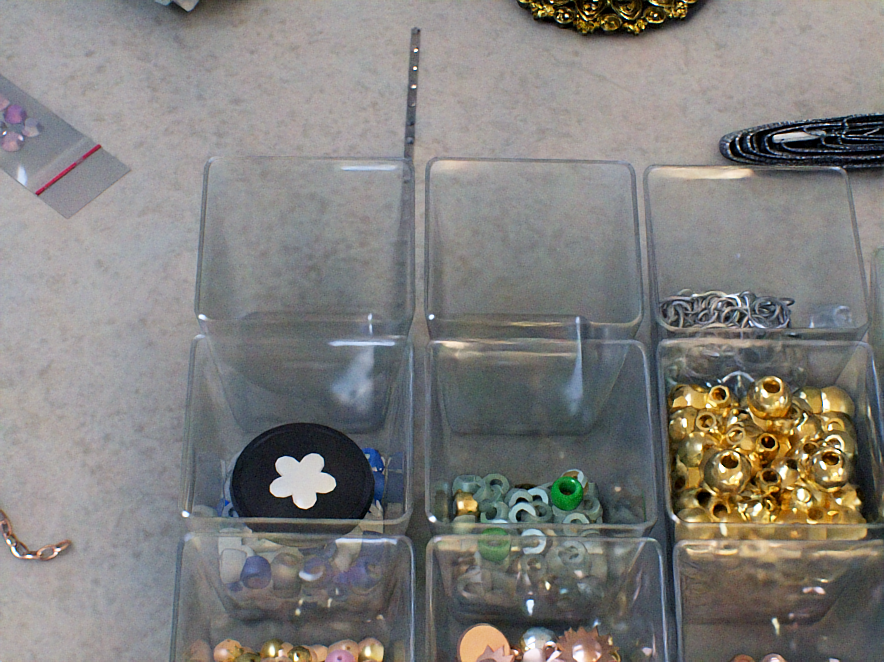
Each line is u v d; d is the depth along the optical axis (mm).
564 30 756
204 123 726
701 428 596
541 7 756
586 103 736
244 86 736
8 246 693
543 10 756
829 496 586
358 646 584
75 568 624
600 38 754
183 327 676
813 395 604
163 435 652
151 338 673
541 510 623
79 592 620
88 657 608
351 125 727
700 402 602
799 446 592
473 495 624
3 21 751
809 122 724
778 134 718
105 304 680
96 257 691
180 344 672
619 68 746
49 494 639
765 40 756
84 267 689
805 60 751
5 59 740
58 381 663
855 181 719
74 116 726
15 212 701
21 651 608
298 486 596
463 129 727
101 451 648
